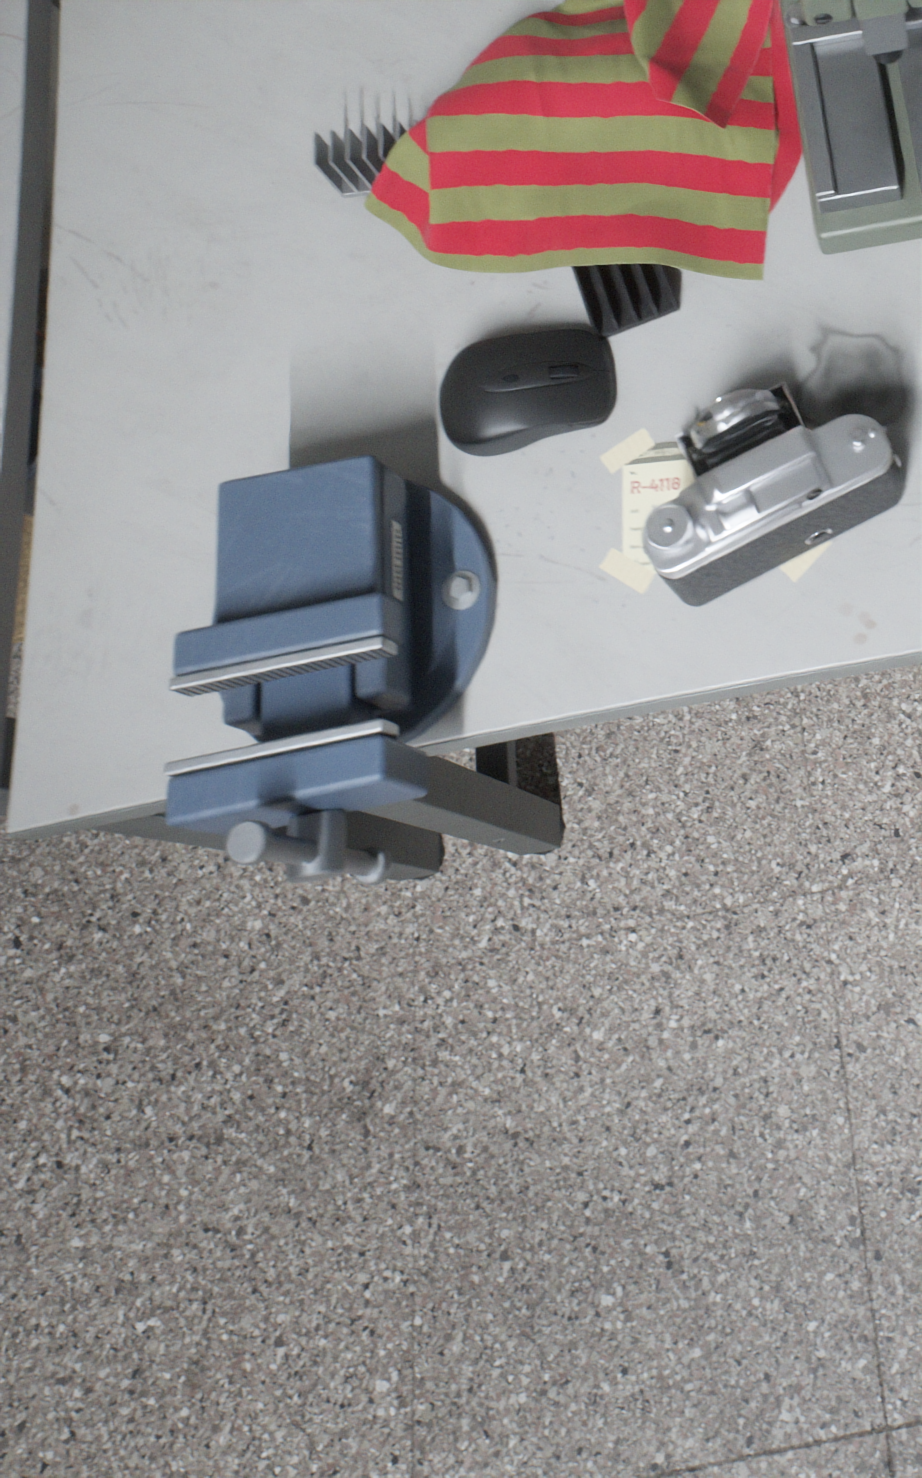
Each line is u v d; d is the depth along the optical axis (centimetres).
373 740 83.7
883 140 101.5
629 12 107.5
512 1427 160.5
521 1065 171.2
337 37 113.6
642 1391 160.5
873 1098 167.3
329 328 105.2
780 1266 162.9
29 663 98.7
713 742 181.1
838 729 180.5
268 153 110.5
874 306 102.6
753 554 91.8
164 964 178.0
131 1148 172.0
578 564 97.9
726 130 106.0
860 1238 163.2
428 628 95.7
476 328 104.4
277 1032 174.5
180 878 181.0
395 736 85.7
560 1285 164.1
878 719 180.6
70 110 113.0
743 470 88.6
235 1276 167.1
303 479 91.4
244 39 114.1
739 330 102.8
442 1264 165.6
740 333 102.7
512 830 161.0
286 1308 165.7
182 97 112.7
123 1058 175.1
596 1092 169.6
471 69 106.3
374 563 89.4
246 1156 170.7
